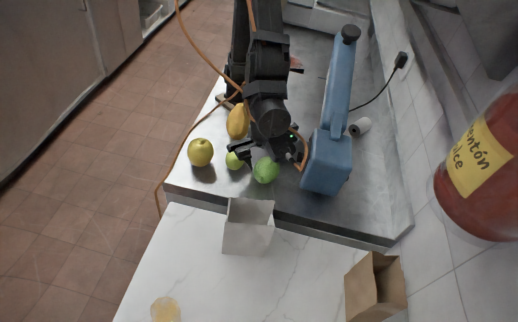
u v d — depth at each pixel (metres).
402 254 0.614
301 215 0.644
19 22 1.372
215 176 0.679
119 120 1.986
